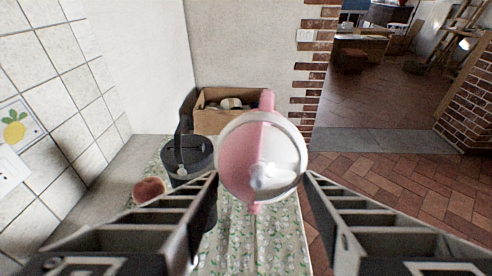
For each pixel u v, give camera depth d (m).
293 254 0.463
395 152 2.124
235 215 0.538
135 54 0.837
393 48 4.965
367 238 0.071
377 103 3.003
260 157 0.104
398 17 5.480
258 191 0.107
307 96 1.750
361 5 6.196
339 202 0.094
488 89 1.891
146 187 0.516
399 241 0.071
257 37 1.482
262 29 1.450
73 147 0.545
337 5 1.356
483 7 3.605
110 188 0.603
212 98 1.616
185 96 1.462
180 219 0.086
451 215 1.547
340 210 0.084
